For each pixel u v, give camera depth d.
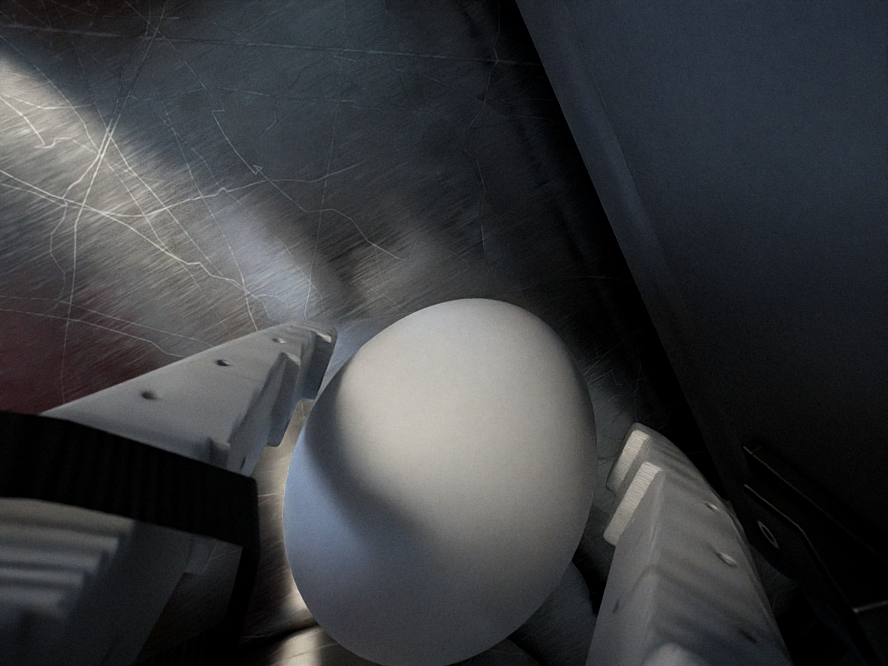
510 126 0.095
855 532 0.065
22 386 0.094
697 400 0.099
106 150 0.086
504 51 0.092
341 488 0.068
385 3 0.087
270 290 0.096
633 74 0.061
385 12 0.087
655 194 0.071
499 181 0.098
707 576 0.057
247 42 0.085
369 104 0.091
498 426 0.067
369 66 0.089
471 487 0.065
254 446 0.066
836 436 0.061
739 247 0.059
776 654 0.050
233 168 0.090
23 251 0.088
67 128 0.085
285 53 0.087
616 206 0.086
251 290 0.096
